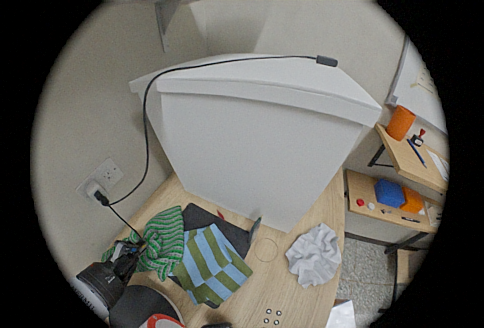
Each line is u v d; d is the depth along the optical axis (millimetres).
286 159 173
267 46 385
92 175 236
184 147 258
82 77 161
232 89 133
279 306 211
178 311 194
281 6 278
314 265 263
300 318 185
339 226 326
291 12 281
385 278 591
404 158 241
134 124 318
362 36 237
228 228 344
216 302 219
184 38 351
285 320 187
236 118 163
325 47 314
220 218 364
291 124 138
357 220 738
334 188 416
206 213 375
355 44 264
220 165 246
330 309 185
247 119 158
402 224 331
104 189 262
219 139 201
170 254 256
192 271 257
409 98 250
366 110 90
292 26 311
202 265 267
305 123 131
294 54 370
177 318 170
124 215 345
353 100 91
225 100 152
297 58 304
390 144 282
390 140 295
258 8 305
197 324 184
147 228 296
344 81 135
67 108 155
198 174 310
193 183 361
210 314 203
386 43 207
